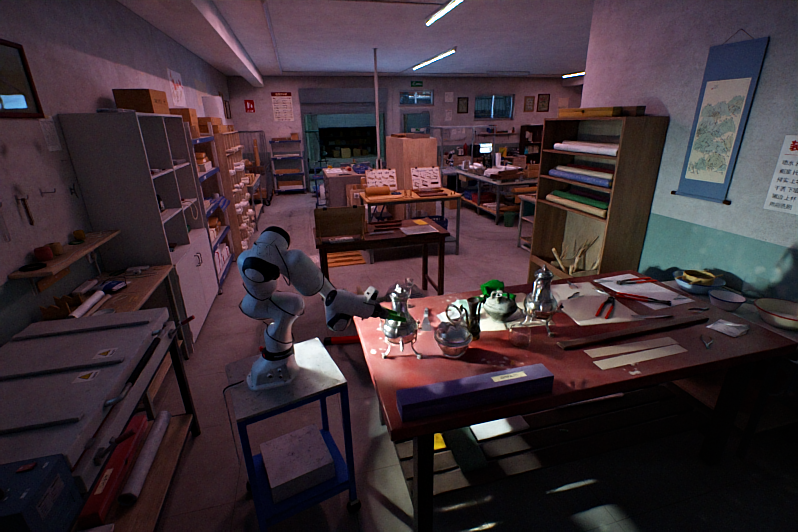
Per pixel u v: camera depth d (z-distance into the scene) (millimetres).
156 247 2914
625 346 1807
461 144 11419
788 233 2175
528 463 1892
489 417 1449
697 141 2603
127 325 1912
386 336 1716
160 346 1926
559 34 5510
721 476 2040
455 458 1914
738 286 2462
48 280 2224
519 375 1503
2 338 1863
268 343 1588
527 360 1721
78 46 2835
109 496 1758
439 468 1876
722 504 1893
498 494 1974
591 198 3435
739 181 2393
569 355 1750
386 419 1415
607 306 2192
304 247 5949
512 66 8850
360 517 1875
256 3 3783
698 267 2706
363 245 3485
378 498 1968
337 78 9991
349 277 4768
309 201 9394
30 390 1457
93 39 3069
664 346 1801
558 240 4057
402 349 1658
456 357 1743
